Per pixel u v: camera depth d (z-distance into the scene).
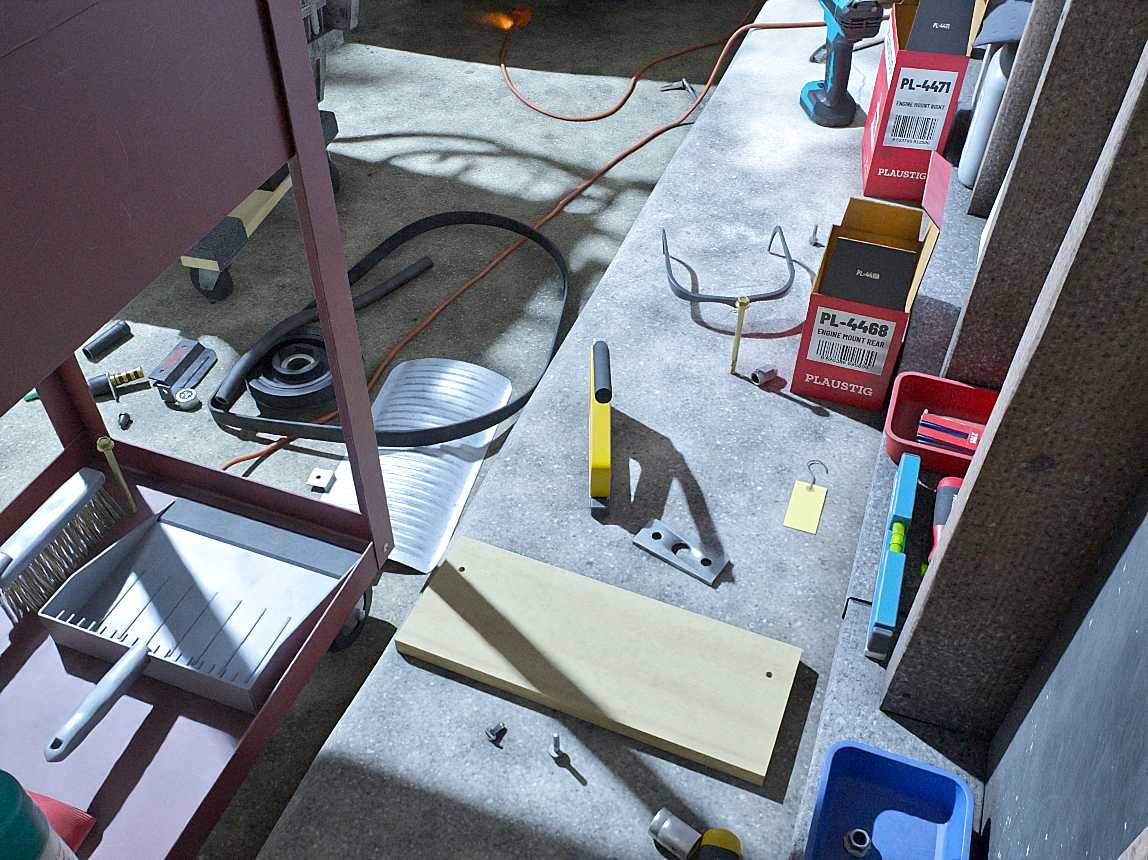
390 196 1.921
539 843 0.858
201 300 1.690
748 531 1.102
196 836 0.891
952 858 0.752
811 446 1.195
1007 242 0.980
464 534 1.095
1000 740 0.806
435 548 1.322
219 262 1.571
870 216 1.209
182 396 1.500
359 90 2.222
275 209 1.886
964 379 1.099
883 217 1.202
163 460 1.191
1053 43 0.870
